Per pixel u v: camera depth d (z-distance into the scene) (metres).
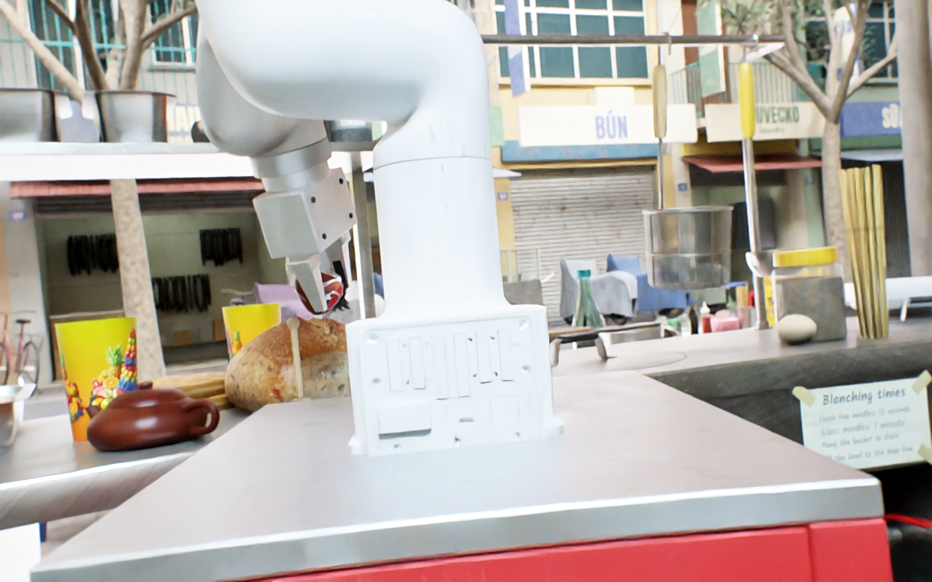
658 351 1.323
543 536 0.358
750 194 1.472
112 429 0.829
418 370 0.500
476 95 0.553
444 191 0.539
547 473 0.416
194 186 11.854
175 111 11.607
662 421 0.529
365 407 0.499
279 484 0.449
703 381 1.088
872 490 0.363
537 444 0.489
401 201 0.544
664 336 1.714
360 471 0.461
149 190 11.498
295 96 0.508
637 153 15.523
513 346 0.503
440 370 0.500
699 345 1.369
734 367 1.104
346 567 0.361
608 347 1.467
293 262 0.834
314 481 0.447
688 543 0.362
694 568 0.362
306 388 0.939
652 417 0.545
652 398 0.623
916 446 1.197
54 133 1.068
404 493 0.402
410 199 0.542
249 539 0.354
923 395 1.203
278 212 0.817
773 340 1.353
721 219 1.323
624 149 15.415
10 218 11.626
